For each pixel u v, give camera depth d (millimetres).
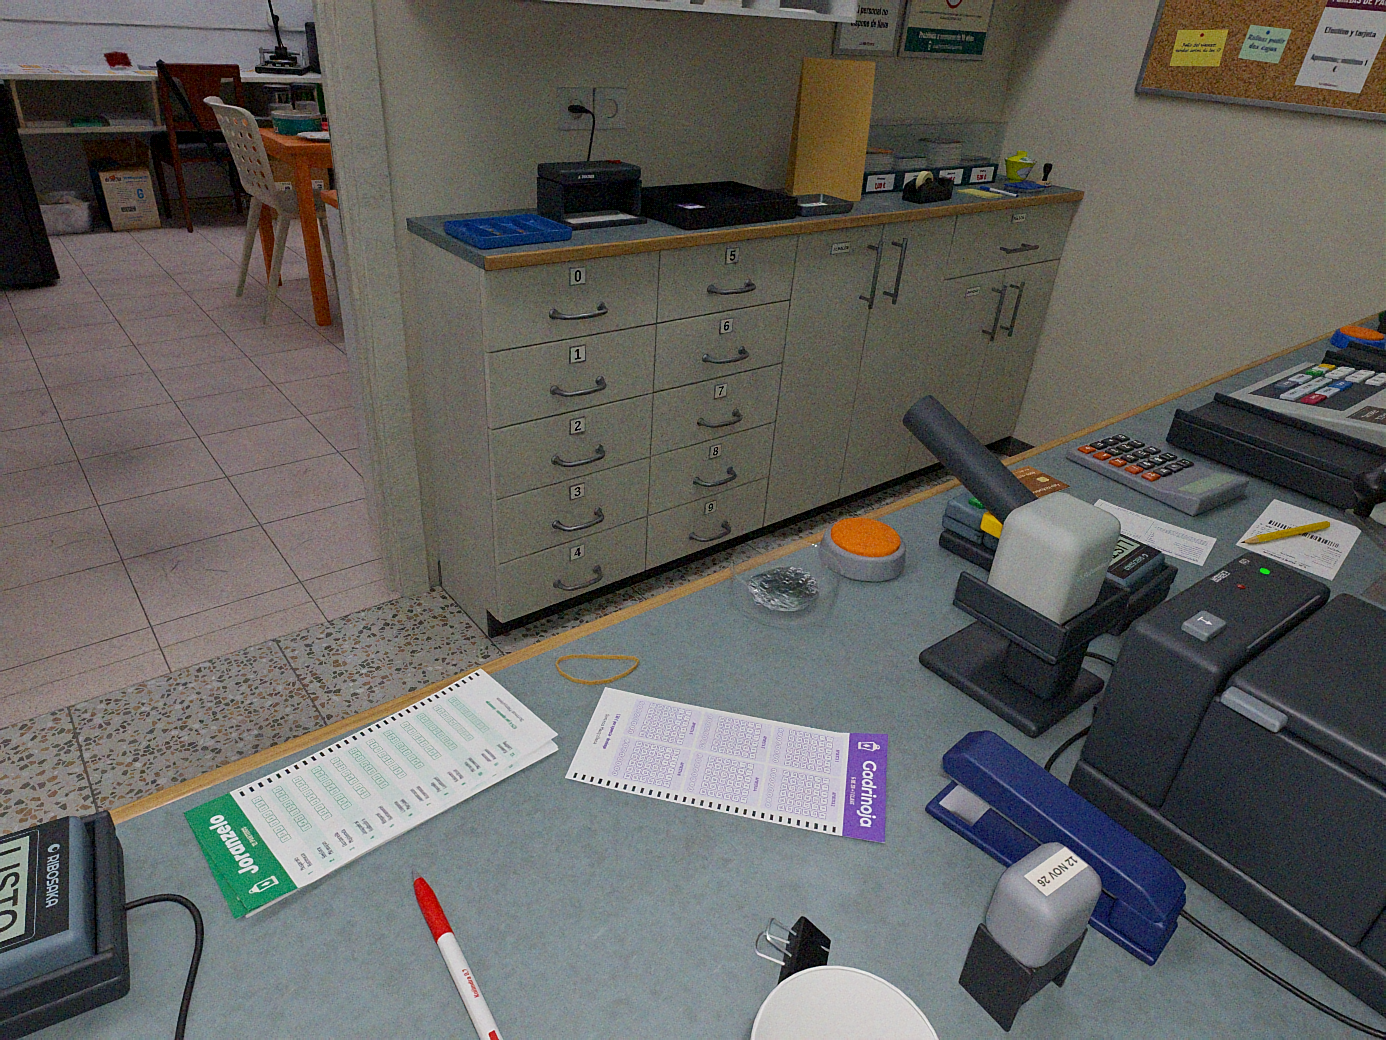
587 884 472
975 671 630
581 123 1947
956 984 436
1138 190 2583
